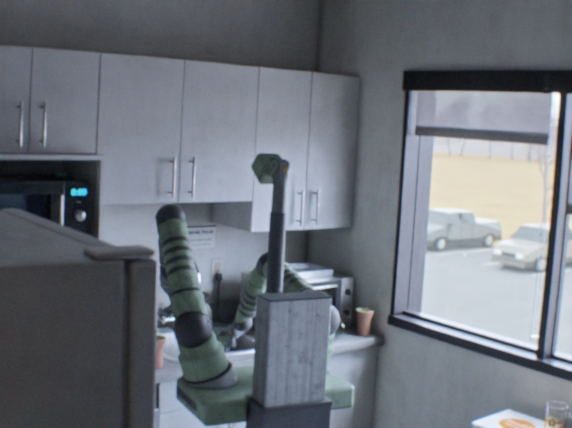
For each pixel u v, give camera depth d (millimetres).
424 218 3810
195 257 3825
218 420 2380
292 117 3660
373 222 3837
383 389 3806
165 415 3141
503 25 3184
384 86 3751
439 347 3515
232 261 3959
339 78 3801
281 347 2359
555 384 3026
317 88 3727
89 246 1314
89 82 3041
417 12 3564
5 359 1117
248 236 4000
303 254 4230
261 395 2381
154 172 3265
